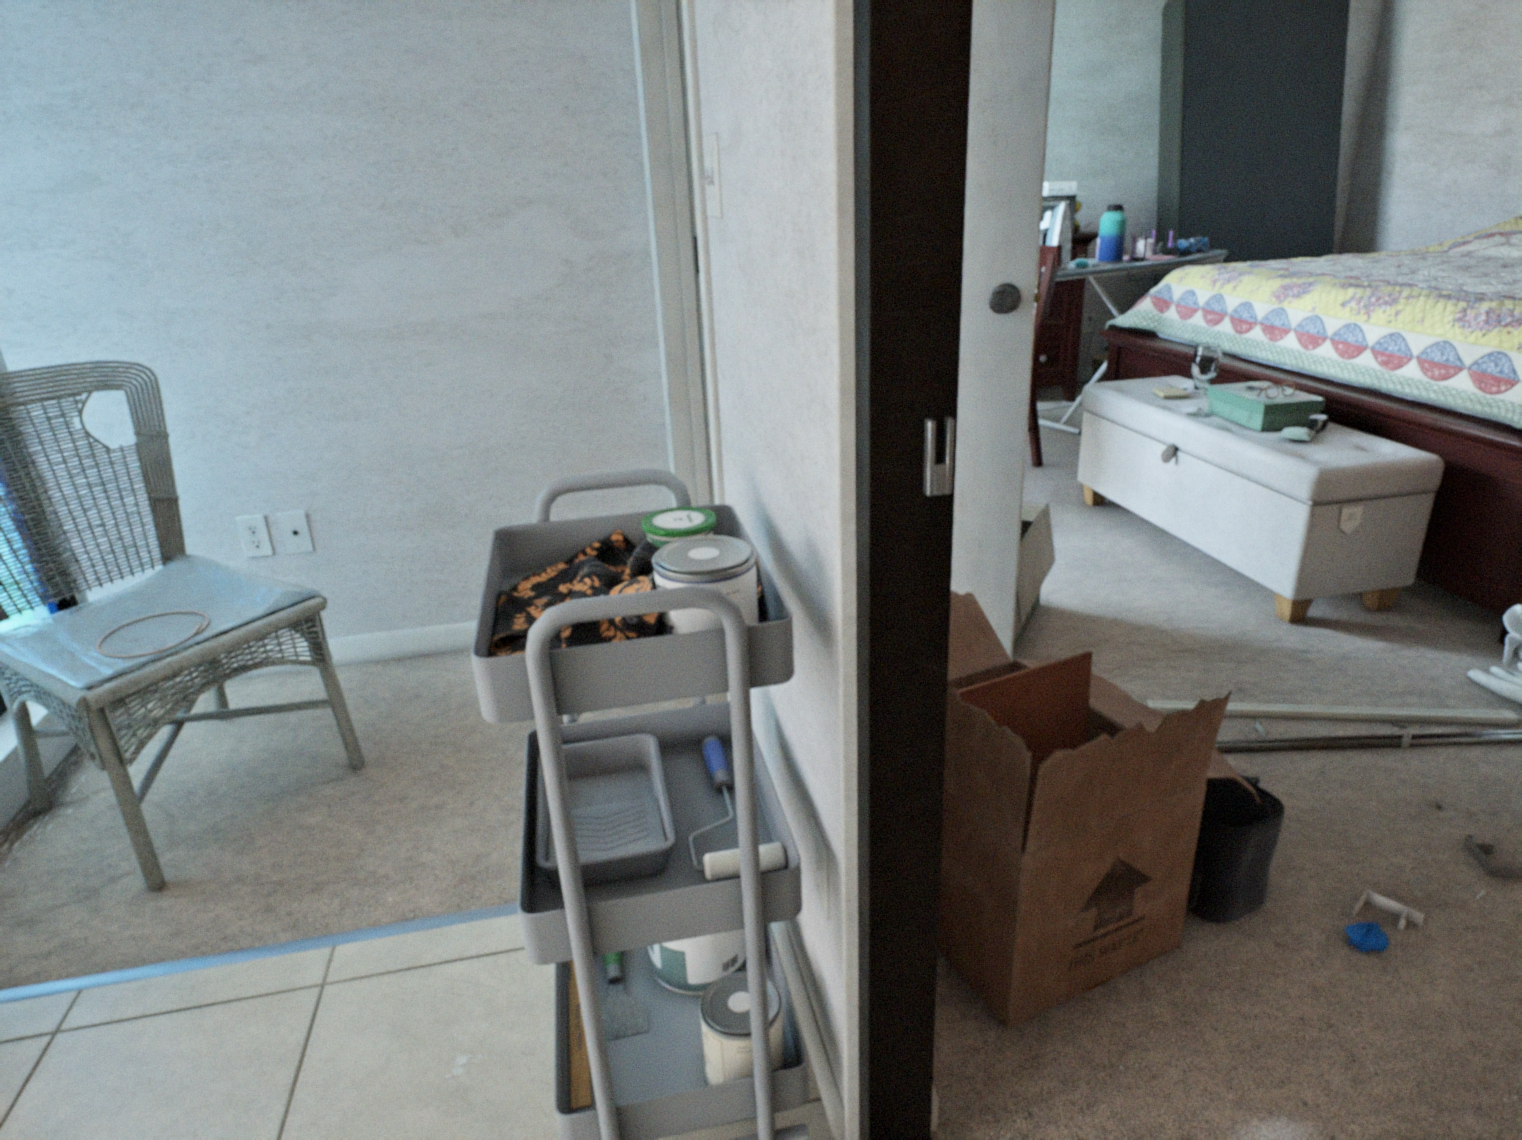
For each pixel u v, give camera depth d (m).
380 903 1.773
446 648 2.722
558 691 0.934
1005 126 1.954
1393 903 1.640
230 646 1.868
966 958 1.520
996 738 1.331
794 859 1.126
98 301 2.233
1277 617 2.714
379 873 1.852
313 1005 1.556
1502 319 2.559
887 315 0.817
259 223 2.240
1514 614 2.327
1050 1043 1.431
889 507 0.886
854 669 0.997
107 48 2.059
